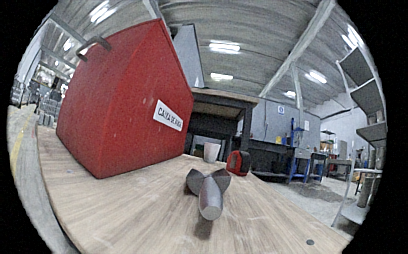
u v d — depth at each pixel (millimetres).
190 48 1201
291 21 1332
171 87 245
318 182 1487
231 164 310
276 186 1478
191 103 467
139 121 158
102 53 125
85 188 61
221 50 3877
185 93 358
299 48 1981
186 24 1030
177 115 327
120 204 68
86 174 83
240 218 85
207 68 5454
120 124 119
